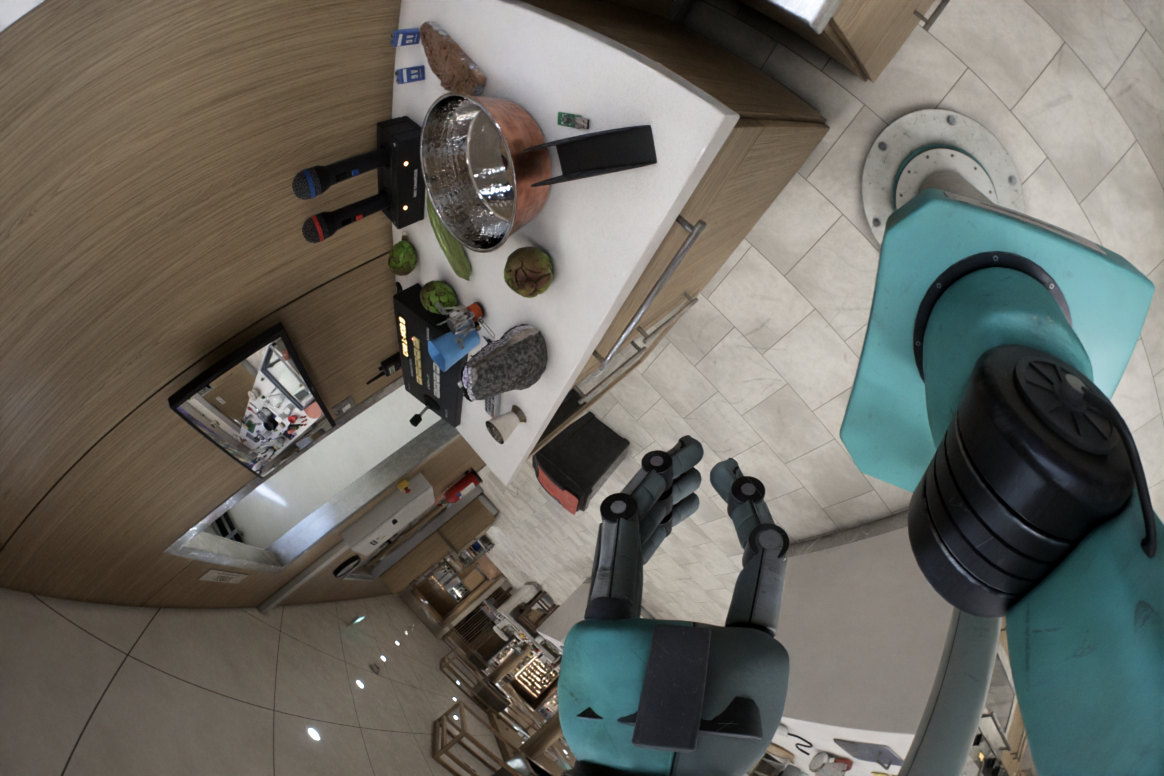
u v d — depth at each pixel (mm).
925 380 236
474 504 5664
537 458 2184
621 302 532
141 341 457
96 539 502
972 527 118
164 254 412
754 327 1366
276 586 1948
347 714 1854
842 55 403
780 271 1177
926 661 627
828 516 1537
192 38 211
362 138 600
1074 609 54
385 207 654
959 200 196
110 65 130
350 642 3136
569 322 589
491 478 4967
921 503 166
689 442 171
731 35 812
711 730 76
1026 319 133
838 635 1017
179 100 265
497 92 421
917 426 304
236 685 1079
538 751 4010
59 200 172
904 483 340
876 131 720
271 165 489
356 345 1097
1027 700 58
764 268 1214
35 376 236
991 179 526
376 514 2362
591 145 385
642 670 93
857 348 1107
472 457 3490
